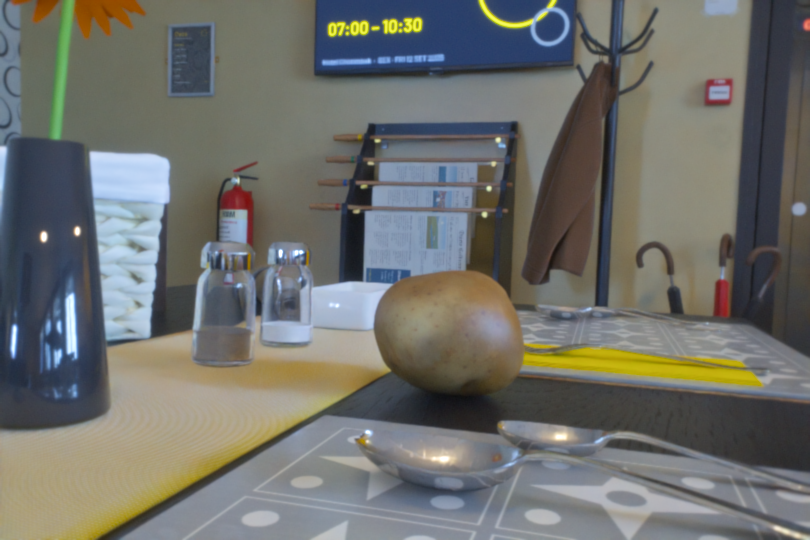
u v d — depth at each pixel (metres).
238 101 3.224
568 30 2.708
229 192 3.084
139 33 3.362
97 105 3.449
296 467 0.260
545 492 0.244
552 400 0.404
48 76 3.525
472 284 0.379
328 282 3.131
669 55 2.681
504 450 0.250
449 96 2.935
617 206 2.757
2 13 3.465
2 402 0.306
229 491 0.235
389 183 2.780
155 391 0.389
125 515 0.222
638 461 0.282
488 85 2.885
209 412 0.347
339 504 0.226
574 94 2.787
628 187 2.742
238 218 3.074
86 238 0.322
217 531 0.204
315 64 3.021
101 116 3.445
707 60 2.643
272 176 3.190
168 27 3.299
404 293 0.382
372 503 0.228
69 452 0.281
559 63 2.723
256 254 3.231
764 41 2.581
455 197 2.710
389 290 0.396
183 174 3.325
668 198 2.702
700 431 0.350
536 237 2.401
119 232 0.545
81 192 0.321
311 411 0.355
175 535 0.201
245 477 0.248
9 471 0.259
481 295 0.374
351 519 0.215
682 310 2.488
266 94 3.181
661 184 2.707
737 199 2.633
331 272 3.125
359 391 0.409
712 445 0.327
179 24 3.280
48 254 0.310
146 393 0.384
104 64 3.426
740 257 2.630
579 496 0.241
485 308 0.370
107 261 0.539
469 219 2.698
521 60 2.764
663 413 0.384
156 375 0.430
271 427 0.324
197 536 0.200
